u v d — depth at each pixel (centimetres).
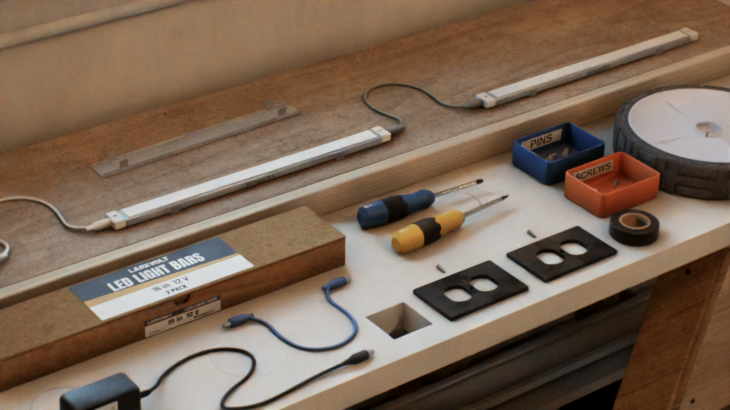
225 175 207.5
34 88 215.4
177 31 225.2
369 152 213.5
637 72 235.7
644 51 239.3
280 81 230.7
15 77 213.0
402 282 194.3
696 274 224.0
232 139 215.7
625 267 198.7
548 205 210.5
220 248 192.2
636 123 221.1
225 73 233.0
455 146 216.1
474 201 210.9
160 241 193.6
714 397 231.7
